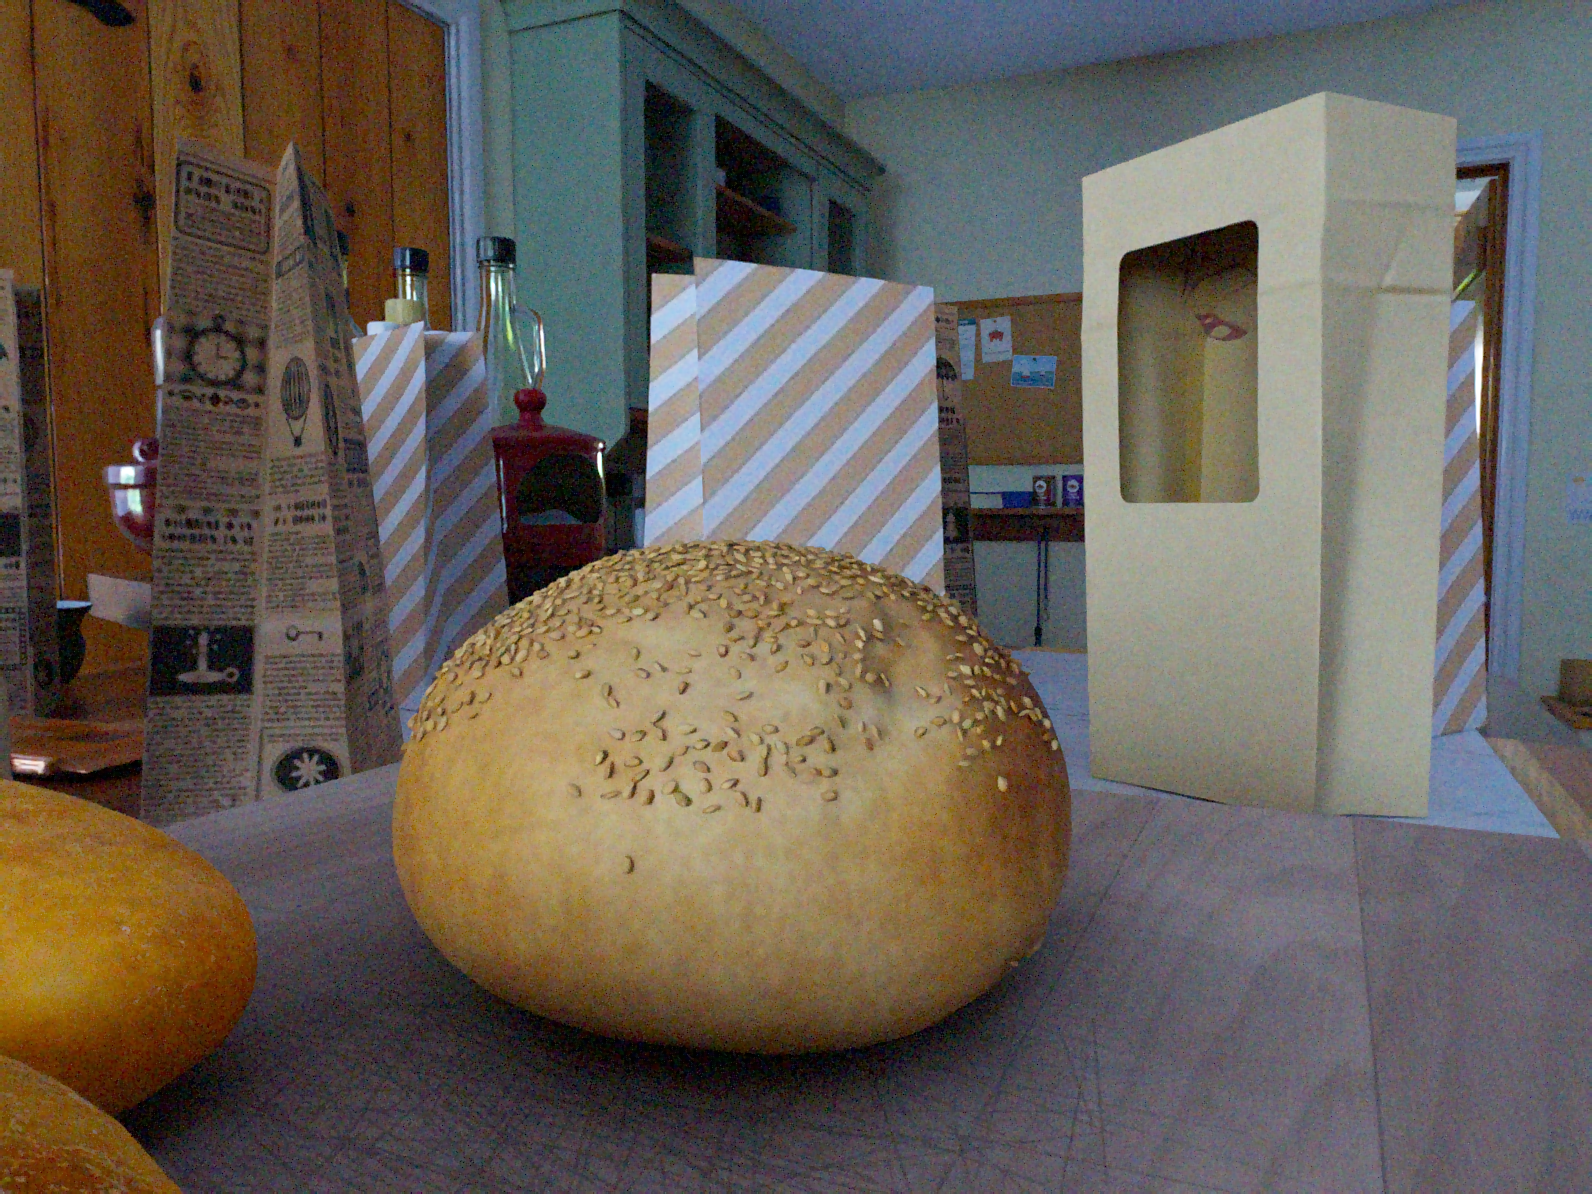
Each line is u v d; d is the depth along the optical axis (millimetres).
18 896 139
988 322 3925
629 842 147
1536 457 3316
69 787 521
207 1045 150
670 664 158
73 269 1557
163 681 446
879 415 569
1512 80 3275
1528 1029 180
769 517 534
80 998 134
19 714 671
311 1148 147
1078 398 3820
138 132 1638
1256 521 439
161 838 163
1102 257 496
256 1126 153
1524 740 616
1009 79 3855
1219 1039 177
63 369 1548
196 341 443
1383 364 435
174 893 150
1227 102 3585
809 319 547
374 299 2061
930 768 158
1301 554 422
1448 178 437
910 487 580
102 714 705
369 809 313
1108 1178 140
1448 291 442
